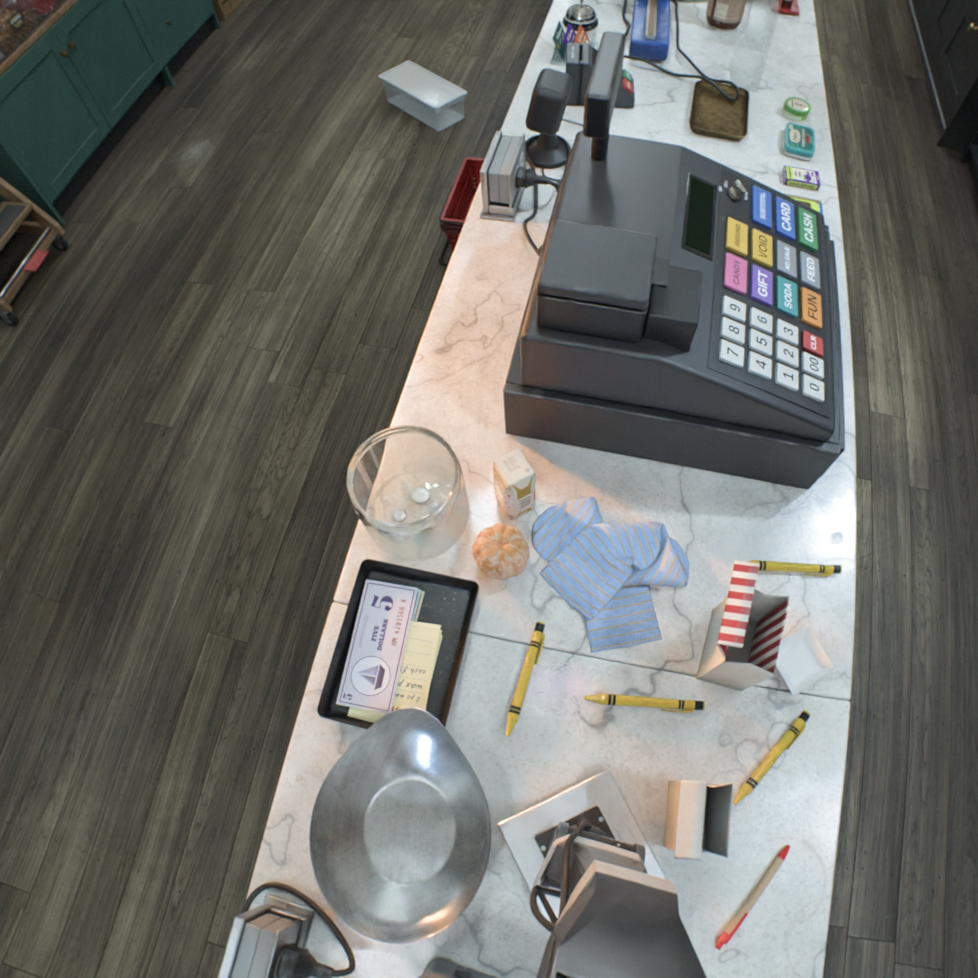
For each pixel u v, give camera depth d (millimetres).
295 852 678
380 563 801
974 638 1652
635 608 791
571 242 672
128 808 1510
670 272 694
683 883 658
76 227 2435
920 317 2134
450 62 2825
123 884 1429
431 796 703
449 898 632
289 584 1770
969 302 2167
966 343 2086
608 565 790
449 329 977
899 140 2574
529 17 3006
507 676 763
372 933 594
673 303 676
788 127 1160
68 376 2100
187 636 1709
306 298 2202
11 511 1880
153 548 1820
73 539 1836
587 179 818
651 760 717
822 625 777
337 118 2654
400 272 2238
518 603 800
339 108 2688
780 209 850
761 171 1131
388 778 708
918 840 1438
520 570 781
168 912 1404
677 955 295
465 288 1011
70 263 2344
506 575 778
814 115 1213
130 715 1614
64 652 1687
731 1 1284
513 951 632
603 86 675
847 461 872
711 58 1301
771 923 634
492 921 646
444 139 2558
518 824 677
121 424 2006
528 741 730
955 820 1452
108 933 1378
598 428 829
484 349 960
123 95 2571
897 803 1481
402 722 697
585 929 303
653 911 327
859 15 3061
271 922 594
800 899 643
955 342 2088
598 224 782
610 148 847
